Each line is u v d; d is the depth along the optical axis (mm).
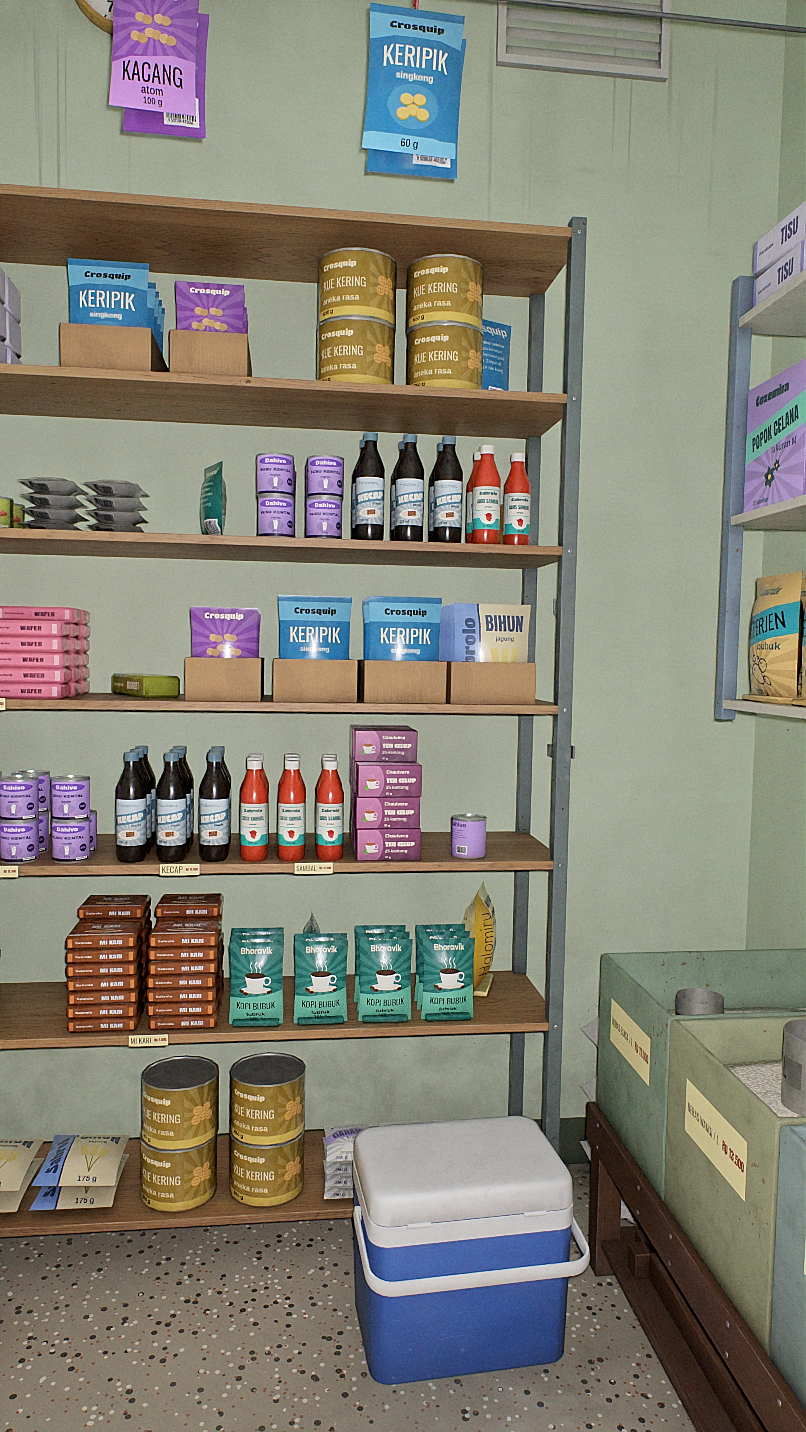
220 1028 1899
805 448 1623
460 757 2239
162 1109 1899
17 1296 1833
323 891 2220
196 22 1445
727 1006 1948
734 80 2206
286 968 2222
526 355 2191
